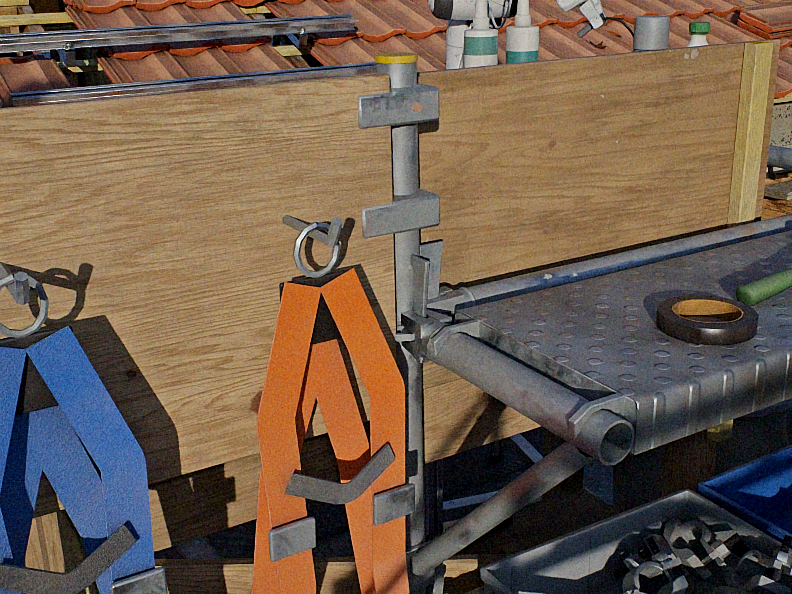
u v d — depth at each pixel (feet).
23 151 2.967
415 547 4.364
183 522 4.271
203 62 10.994
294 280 3.318
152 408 3.437
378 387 3.545
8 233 3.012
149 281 3.297
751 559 4.442
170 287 3.343
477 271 4.579
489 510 3.672
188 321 3.415
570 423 3.029
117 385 3.344
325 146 3.501
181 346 3.428
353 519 3.899
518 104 4.427
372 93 3.540
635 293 4.010
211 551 7.956
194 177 3.276
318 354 3.515
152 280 3.302
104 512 3.300
